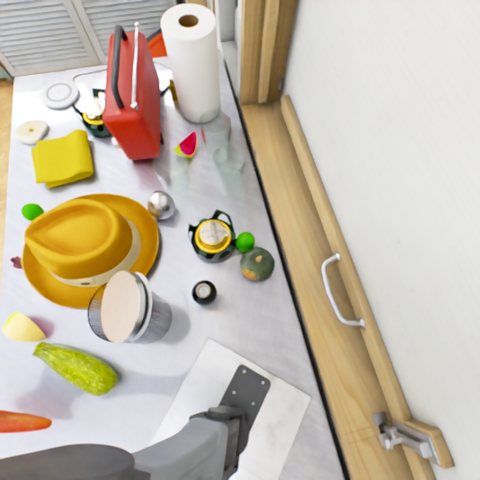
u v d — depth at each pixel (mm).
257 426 521
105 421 530
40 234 558
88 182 709
